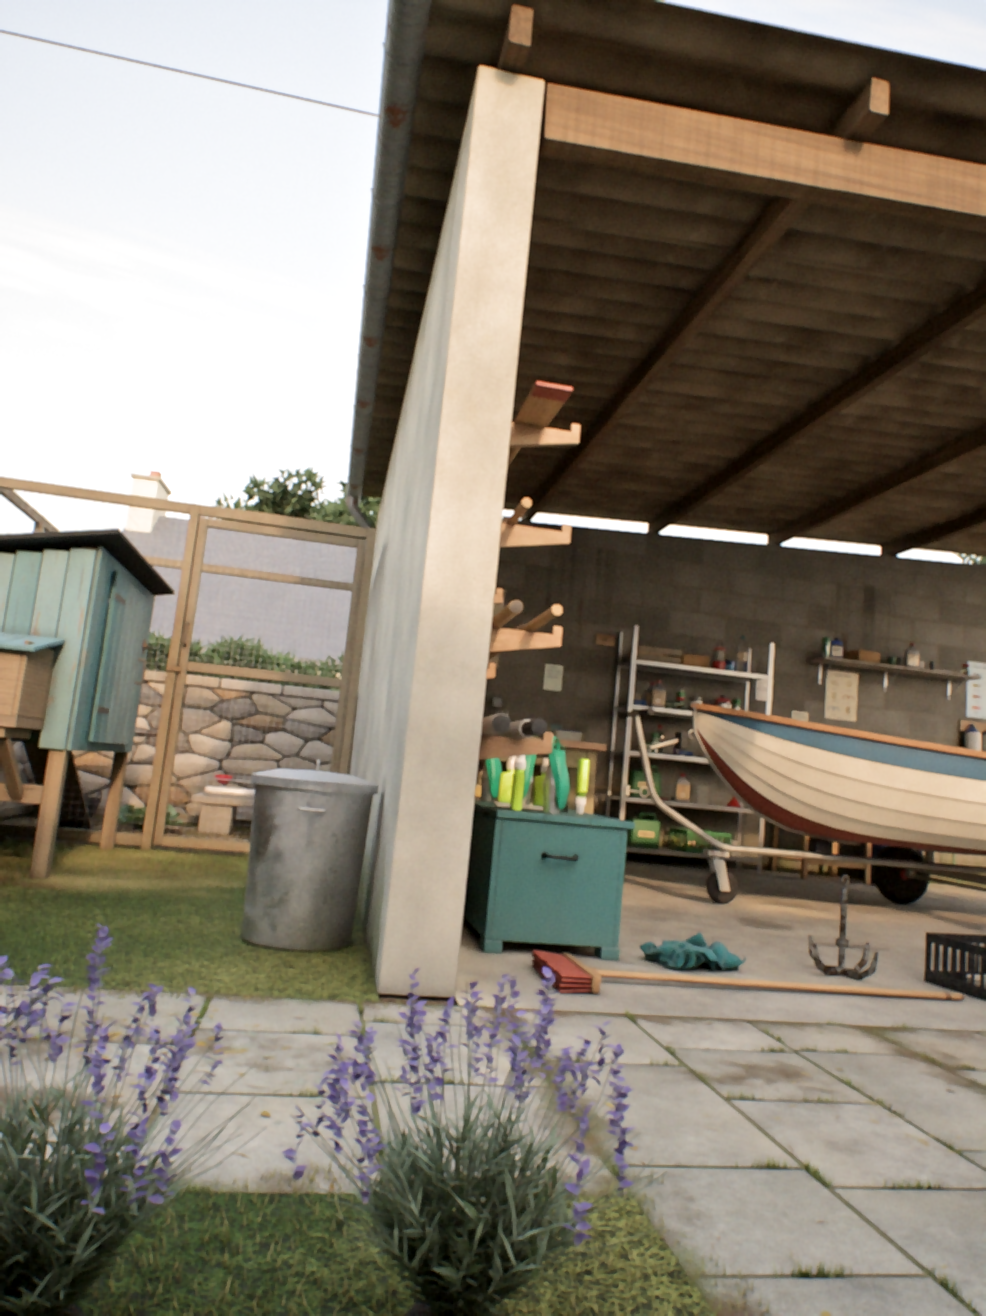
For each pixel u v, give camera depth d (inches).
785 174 110.52
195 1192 46.28
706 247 148.50
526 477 265.44
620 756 290.54
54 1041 33.69
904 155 114.20
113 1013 75.01
